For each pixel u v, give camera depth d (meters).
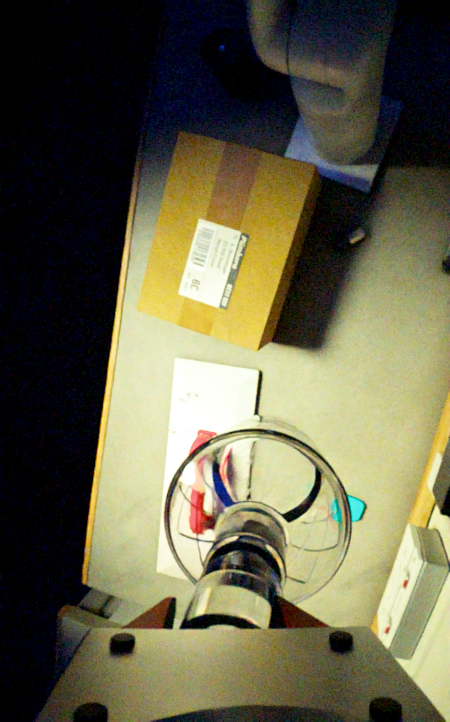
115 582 0.860
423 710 0.079
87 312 1.772
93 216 1.694
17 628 2.196
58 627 0.922
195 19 0.642
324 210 0.651
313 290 0.674
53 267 1.772
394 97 0.601
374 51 0.314
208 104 0.662
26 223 1.766
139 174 0.707
